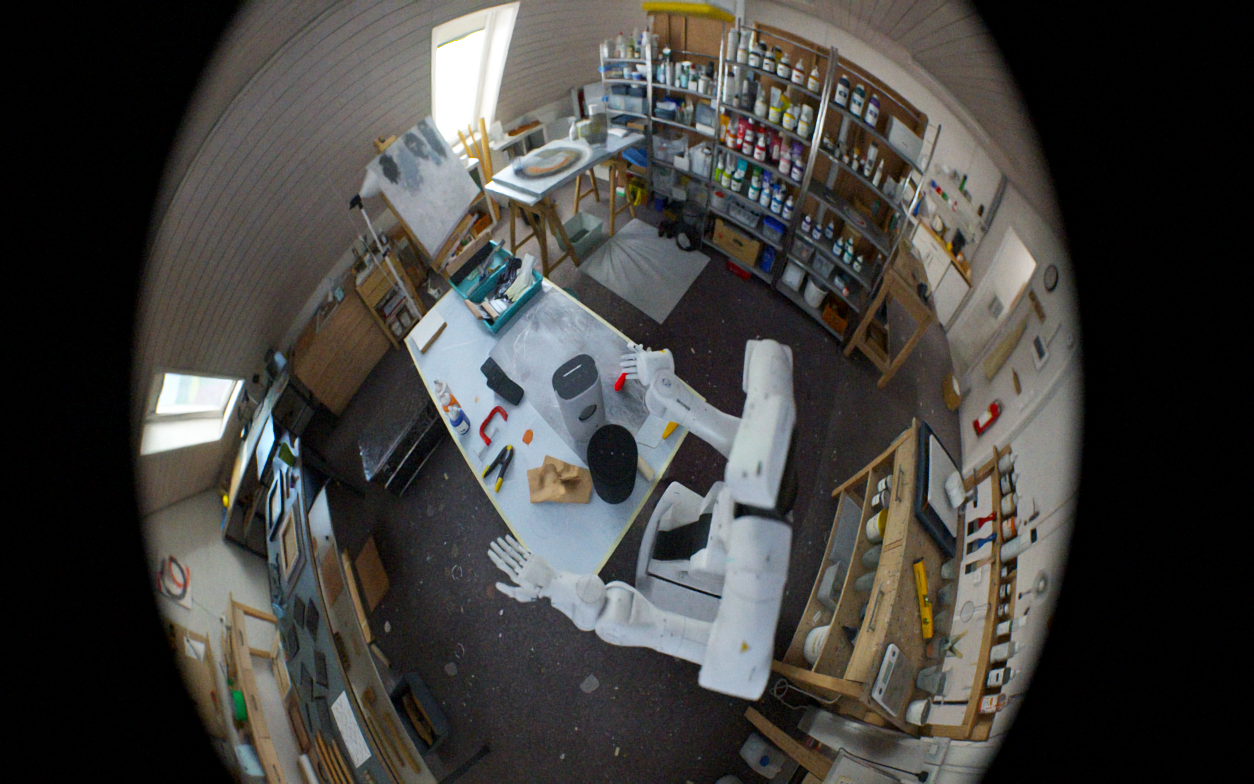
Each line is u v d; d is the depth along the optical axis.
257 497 1.253
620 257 2.626
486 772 0.905
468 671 1.211
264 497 1.583
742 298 2.295
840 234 1.743
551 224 2.126
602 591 0.538
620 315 2.285
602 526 0.897
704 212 2.332
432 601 1.397
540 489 0.959
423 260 2.914
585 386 0.853
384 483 1.553
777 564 0.305
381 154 1.347
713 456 1.709
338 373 1.958
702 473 1.669
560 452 1.023
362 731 0.438
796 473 0.376
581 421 0.941
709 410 0.729
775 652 1.135
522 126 2.848
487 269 1.499
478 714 1.089
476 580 1.468
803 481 1.554
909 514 0.611
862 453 1.555
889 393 1.731
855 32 1.110
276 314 1.310
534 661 1.257
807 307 2.040
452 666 1.217
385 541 1.565
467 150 2.584
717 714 1.037
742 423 0.368
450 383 1.209
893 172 1.100
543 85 2.670
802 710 0.920
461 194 2.139
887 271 1.320
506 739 1.028
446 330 1.374
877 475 1.062
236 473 0.968
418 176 1.700
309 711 0.374
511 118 2.837
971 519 0.866
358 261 1.822
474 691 1.156
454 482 1.759
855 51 1.377
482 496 1.708
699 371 1.993
